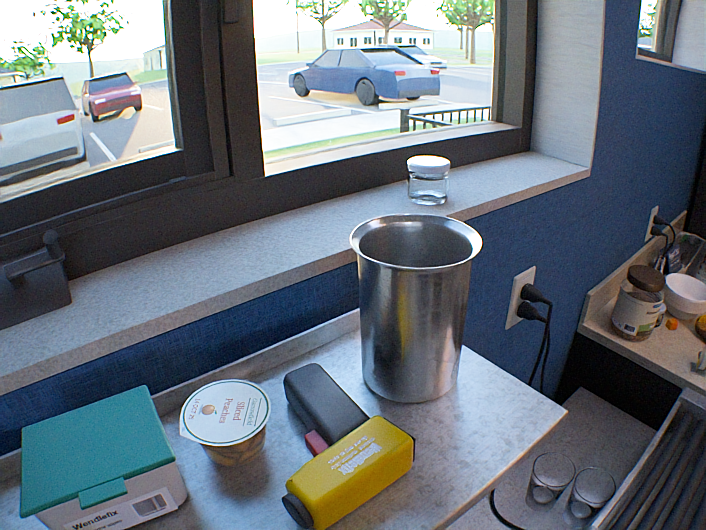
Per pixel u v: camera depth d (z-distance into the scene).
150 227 0.504
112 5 0.376
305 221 0.586
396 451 0.317
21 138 0.373
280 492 0.324
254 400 0.358
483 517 0.787
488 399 0.412
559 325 1.025
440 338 0.375
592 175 0.854
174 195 0.510
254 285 0.453
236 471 0.341
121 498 0.265
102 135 0.433
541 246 0.809
